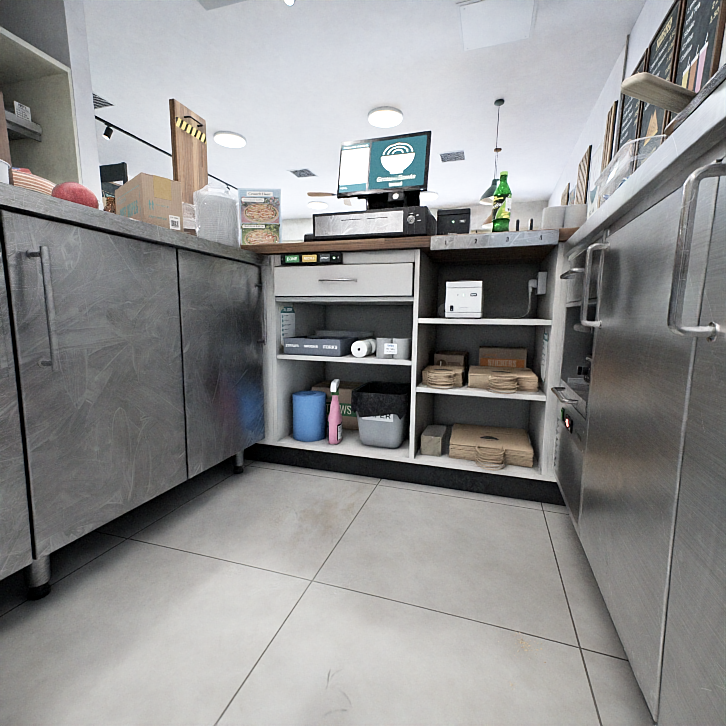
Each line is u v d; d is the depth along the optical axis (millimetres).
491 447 1498
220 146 4859
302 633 846
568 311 1260
